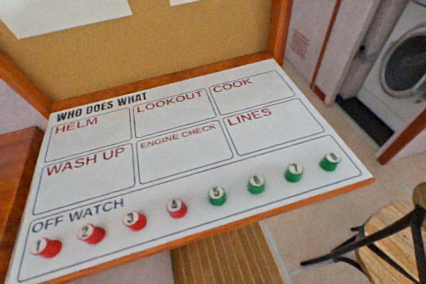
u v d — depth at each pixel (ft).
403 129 3.919
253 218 0.862
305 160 0.987
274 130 1.106
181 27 1.291
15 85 1.175
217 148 1.071
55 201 0.977
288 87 1.291
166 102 1.309
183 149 1.086
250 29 1.419
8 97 1.362
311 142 1.042
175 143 1.114
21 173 1.314
